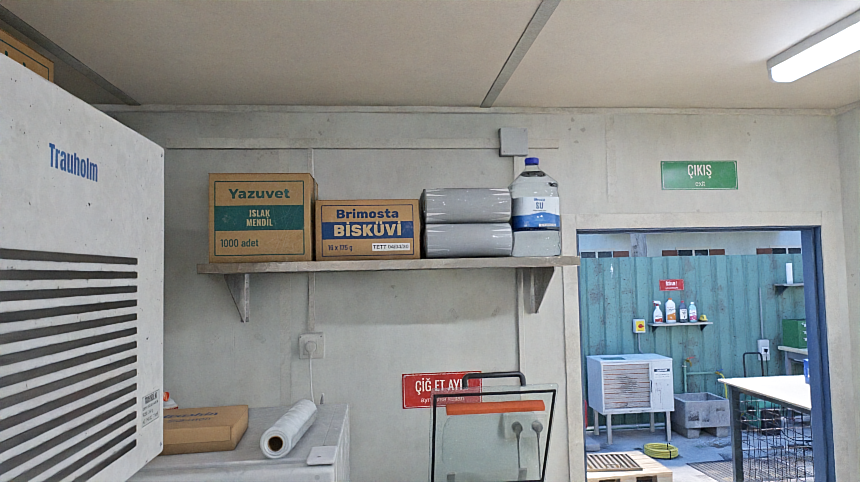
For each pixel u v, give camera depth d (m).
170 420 1.440
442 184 2.098
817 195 2.244
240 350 1.993
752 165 2.224
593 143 2.164
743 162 2.220
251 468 1.262
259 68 1.675
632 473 4.934
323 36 1.462
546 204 1.895
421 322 2.061
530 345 2.096
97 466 0.872
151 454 1.084
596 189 2.155
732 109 2.205
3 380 0.659
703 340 6.977
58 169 0.785
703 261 7.027
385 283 2.056
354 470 2.008
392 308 2.054
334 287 2.038
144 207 1.071
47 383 0.748
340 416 1.695
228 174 1.757
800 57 1.574
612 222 2.146
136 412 1.013
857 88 1.996
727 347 6.995
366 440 2.018
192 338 1.979
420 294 2.067
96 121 0.893
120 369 0.961
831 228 2.233
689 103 2.131
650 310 6.945
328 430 1.545
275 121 2.050
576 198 2.145
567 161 2.150
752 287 7.071
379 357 2.039
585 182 2.152
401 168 2.086
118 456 0.942
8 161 0.679
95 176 0.887
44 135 0.753
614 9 1.348
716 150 2.212
